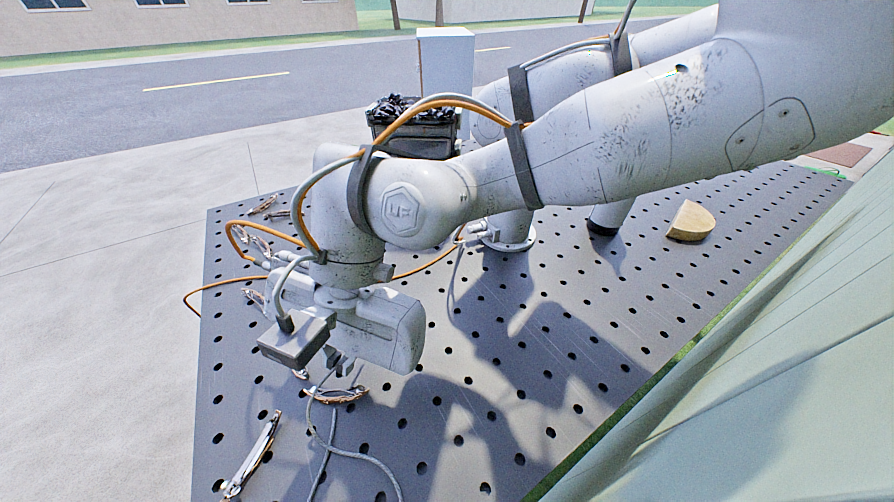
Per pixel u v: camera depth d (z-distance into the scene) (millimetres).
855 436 127
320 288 307
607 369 392
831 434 140
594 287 501
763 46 142
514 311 466
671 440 333
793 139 150
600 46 278
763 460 165
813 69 134
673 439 331
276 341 232
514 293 494
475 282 514
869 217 549
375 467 314
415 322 285
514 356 408
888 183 739
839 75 131
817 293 381
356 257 260
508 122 252
